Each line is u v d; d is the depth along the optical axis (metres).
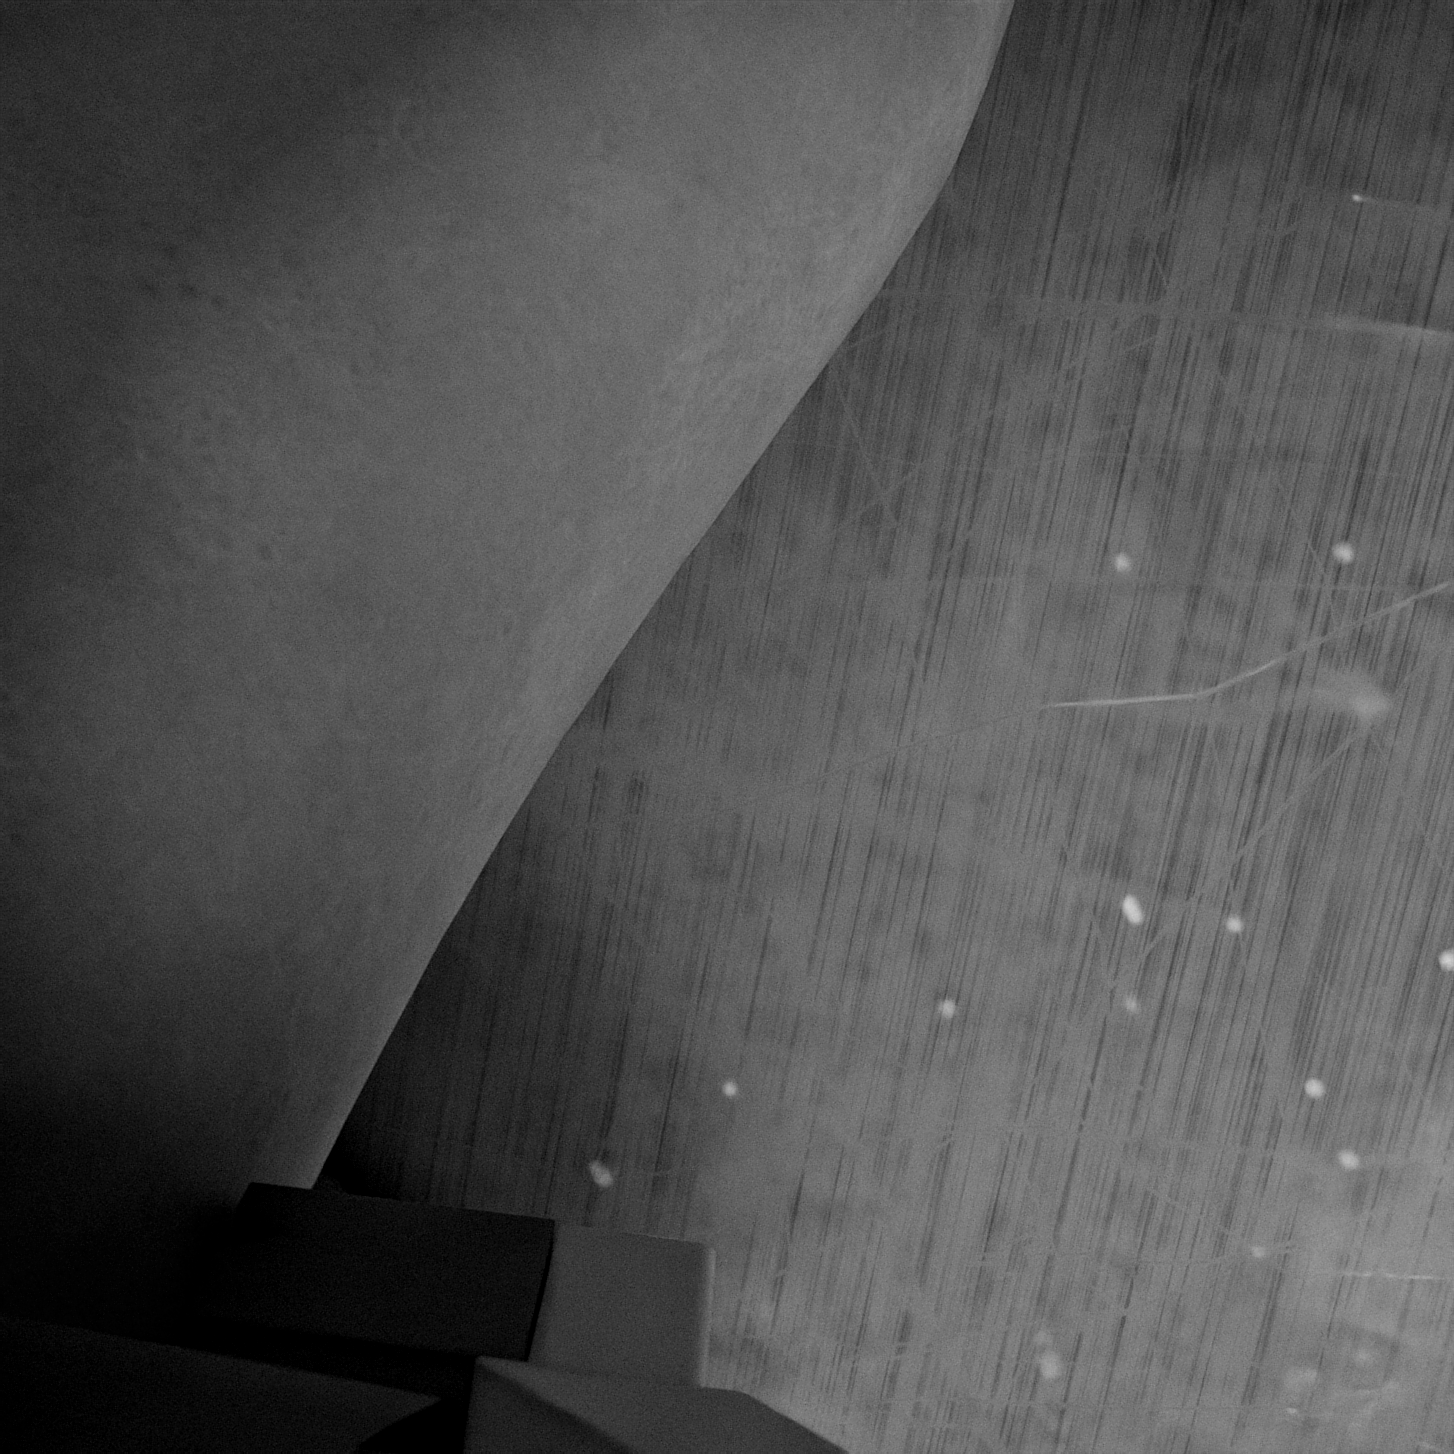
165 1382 0.080
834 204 0.147
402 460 0.132
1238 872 0.336
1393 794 0.330
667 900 0.352
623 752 0.349
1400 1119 0.338
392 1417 0.081
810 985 0.350
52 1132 0.121
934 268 0.328
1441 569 0.323
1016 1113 0.348
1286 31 0.314
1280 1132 0.342
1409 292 0.317
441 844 0.138
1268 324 0.321
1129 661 0.333
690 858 0.350
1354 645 0.327
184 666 0.125
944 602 0.336
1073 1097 0.346
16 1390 0.076
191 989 0.126
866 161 0.148
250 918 0.128
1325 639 0.328
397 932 0.137
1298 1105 0.340
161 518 0.125
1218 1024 0.340
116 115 0.128
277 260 0.129
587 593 0.142
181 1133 0.127
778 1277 0.359
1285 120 0.316
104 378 0.125
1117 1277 0.350
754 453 0.152
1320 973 0.336
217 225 0.128
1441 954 0.333
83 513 0.124
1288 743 0.331
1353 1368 0.346
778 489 0.337
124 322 0.126
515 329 0.135
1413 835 0.331
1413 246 0.316
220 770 0.126
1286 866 0.334
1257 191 0.318
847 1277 0.357
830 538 0.337
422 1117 0.365
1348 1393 0.347
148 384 0.126
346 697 0.130
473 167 0.134
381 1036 0.141
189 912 0.126
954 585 0.335
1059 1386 0.355
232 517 0.127
